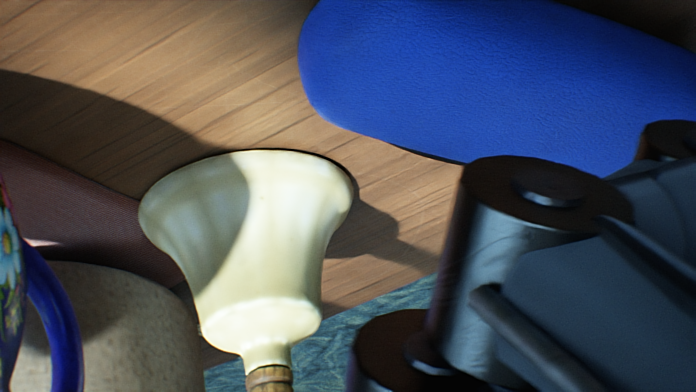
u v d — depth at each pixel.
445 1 0.442
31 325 0.554
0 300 0.435
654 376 0.092
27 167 0.529
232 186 0.541
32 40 0.464
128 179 0.549
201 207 0.544
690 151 0.121
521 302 0.101
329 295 0.666
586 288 0.098
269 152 0.541
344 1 0.443
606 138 0.492
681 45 0.523
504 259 0.102
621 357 0.094
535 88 0.464
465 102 0.460
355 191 0.583
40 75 0.481
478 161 0.109
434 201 0.600
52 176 0.537
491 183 0.106
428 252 0.641
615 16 0.500
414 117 0.462
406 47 0.438
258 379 0.535
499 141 0.481
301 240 0.549
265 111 0.521
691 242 0.113
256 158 0.540
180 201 0.547
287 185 0.546
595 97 0.475
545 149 0.490
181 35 0.473
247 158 0.539
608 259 0.099
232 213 0.542
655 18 0.505
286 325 0.541
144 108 0.508
